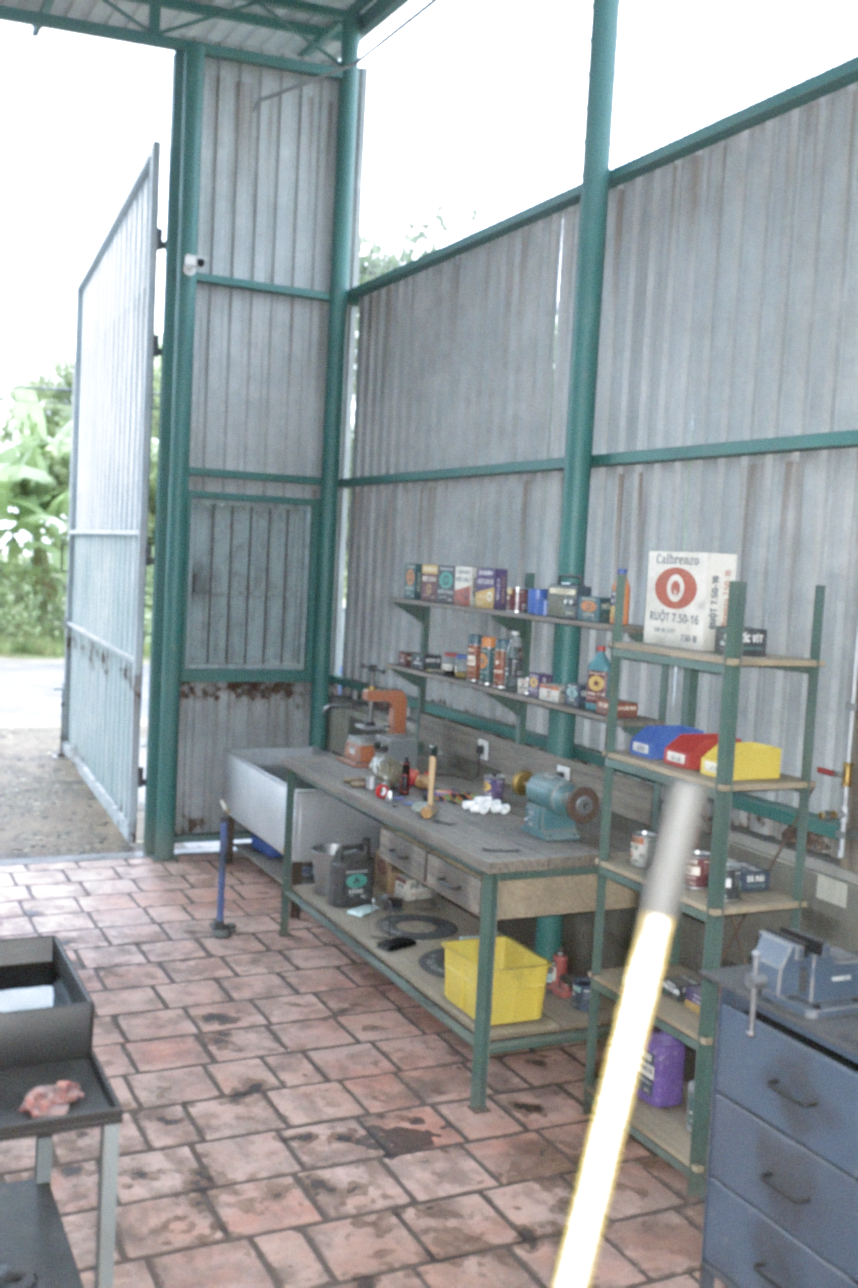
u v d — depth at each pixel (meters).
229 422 7.219
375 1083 4.247
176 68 6.876
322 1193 3.503
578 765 4.740
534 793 4.397
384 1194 3.515
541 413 5.489
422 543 6.568
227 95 7.049
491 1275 3.145
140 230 7.562
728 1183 2.923
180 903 6.259
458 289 6.239
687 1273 3.205
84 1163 3.602
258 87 7.144
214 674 7.234
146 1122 3.875
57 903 6.151
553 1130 3.968
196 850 7.366
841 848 3.522
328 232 7.402
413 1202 3.483
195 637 7.268
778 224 4.129
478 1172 3.669
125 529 7.853
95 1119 2.349
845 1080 2.595
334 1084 4.221
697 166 4.533
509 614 4.885
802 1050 2.710
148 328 7.036
